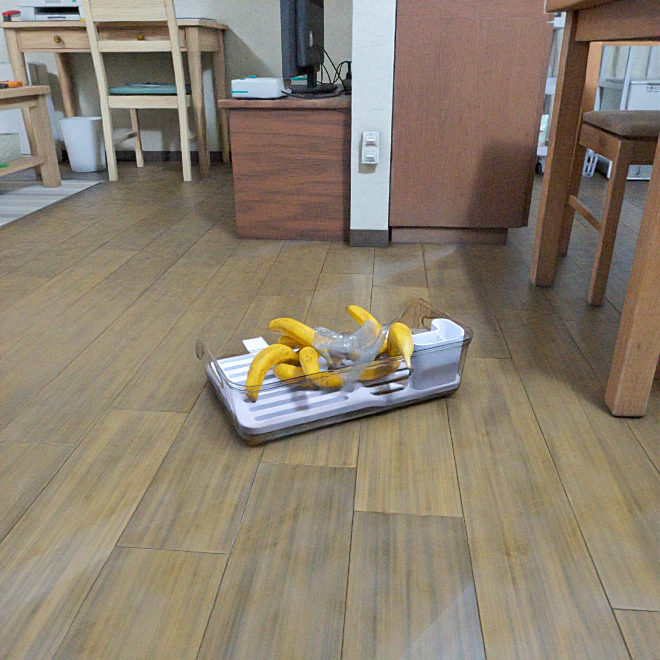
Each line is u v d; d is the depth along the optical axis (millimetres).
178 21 2839
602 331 1398
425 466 945
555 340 1355
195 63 2931
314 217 2055
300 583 736
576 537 804
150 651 653
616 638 665
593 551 781
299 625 682
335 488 897
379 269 1807
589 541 797
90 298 1604
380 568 757
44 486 905
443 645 658
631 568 755
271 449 987
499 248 1996
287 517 842
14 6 3393
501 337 1371
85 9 2777
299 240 2093
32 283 1712
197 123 3050
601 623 683
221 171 3338
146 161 3666
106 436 1023
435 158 1931
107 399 1133
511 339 1361
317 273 1778
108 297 1610
